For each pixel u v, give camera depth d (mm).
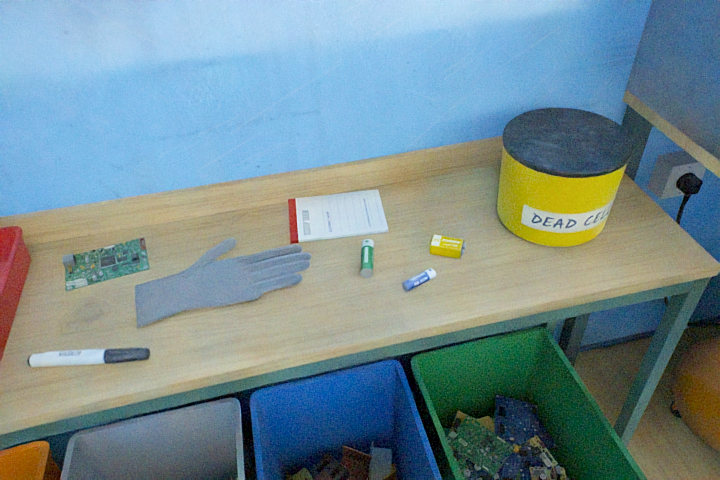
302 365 733
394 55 843
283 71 818
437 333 750
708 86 811
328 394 1226
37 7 701
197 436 1203
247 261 824
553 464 1252
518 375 1359
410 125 926
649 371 967
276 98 842
